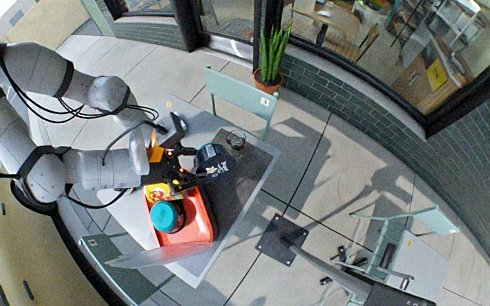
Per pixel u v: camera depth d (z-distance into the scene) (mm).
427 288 387
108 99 311
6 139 69
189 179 362
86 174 184
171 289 1052
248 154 616
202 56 1826
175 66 1783
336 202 1272
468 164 690
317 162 1382
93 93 291
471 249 887
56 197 141
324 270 447
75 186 1309
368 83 1131
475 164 616
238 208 557
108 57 2014
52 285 478
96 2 1349
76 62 2149
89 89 290
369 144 1439
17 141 85
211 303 1025
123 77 1785
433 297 357
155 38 1856
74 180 198
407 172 1339
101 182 207
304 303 1013
